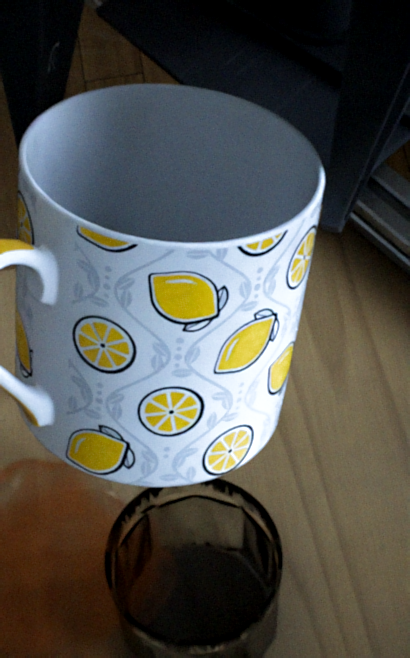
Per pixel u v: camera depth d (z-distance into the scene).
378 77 0.393
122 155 0.449
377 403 0.821
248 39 0.886
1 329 0.850
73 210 0.450
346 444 0.812
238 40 0.886
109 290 0.387
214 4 0.899
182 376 0.402
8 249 0.380
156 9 0.899
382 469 0.805
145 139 0.447
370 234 0.857
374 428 0.815
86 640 0.770
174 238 0.468
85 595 0.780
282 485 0.803
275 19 0.872
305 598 0.776
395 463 0.806
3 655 0.768
